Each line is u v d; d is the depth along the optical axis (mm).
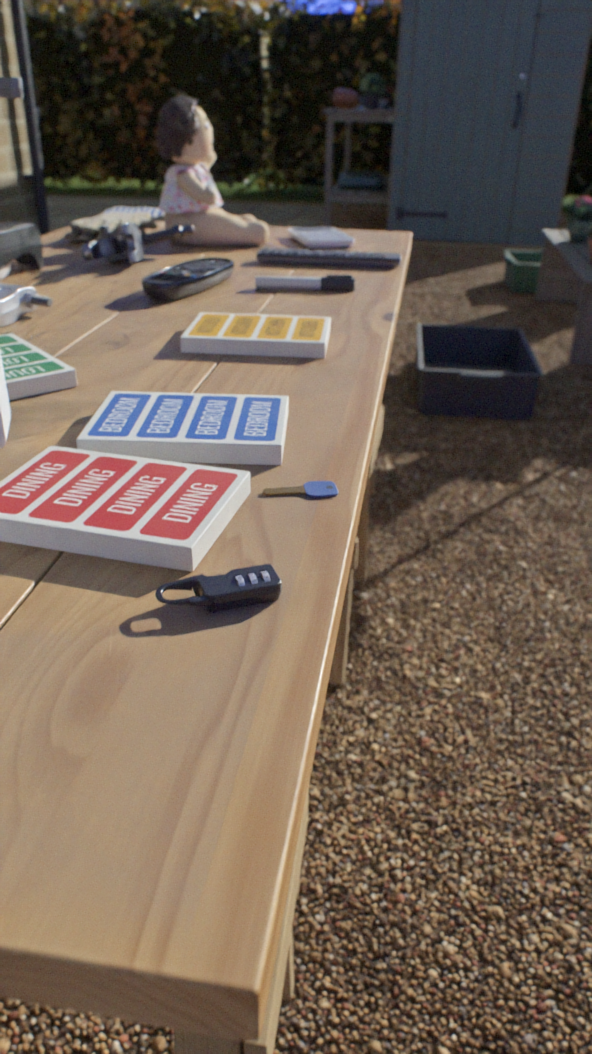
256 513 506
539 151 5562
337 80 7884
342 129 8086
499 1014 986
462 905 1118
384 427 2693
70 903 262
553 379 3181
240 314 889
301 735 333
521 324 3930
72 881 270
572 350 3330
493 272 5080
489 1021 974
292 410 670
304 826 699
